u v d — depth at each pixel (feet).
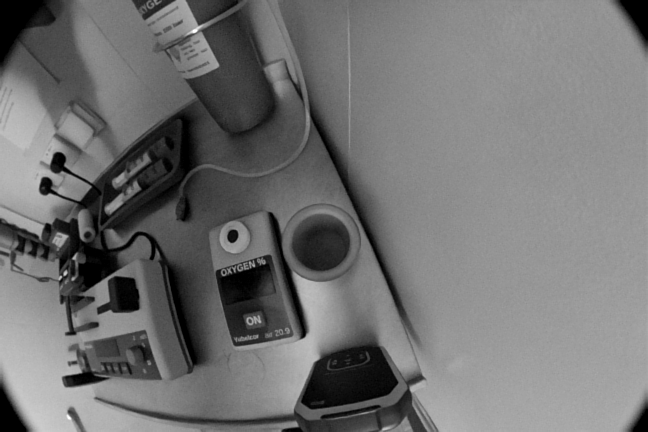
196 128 0.994
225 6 0.358
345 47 0.335
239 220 0.702
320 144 0.874
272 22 0.691
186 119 0.974
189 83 0.576
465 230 0.248
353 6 0.219
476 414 0.286
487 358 0.244
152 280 0.622
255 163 0.875
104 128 0.660
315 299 0.704
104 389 0.555
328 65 0.483
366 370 0.431
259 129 0.931
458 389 0.387
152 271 0.640
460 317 0.324
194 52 0.434
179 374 0.523
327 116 0.785
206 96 0.643
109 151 0.808
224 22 0.403
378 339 0.648
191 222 0.825
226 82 0.610
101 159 0.802
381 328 0.658
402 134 0.315
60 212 0.766
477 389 0.283
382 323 0.663
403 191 0.409
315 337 0.666
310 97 0.953
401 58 0.211
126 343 0.487
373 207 0.689
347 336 0.660
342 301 0.696
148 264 0.630
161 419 0.512
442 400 0.552
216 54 0.485
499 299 0.203
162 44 0.367
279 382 0.622
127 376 0.442
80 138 0.531
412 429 2.566
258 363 0.647
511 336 0.181
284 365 0.642
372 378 0.380
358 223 0.766
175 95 0.820
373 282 0.705
